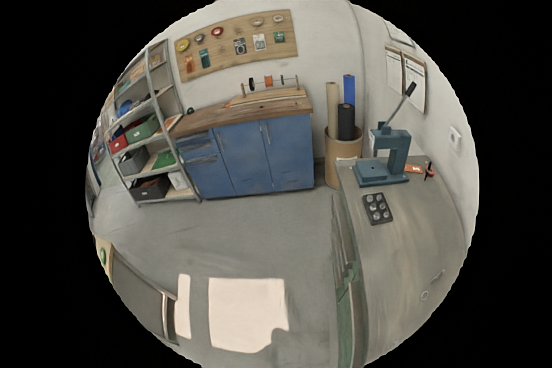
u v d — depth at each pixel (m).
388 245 0.562
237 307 1.269
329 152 1.748
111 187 2.740
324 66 1.512
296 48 1.379
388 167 0.759
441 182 0.694
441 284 0.376
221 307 1.269
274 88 1.680
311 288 1.330
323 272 1.409
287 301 1.279
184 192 2.080
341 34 1.244
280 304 1.267
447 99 0.494
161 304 1.082
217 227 1.835
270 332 1.102
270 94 1.572
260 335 1.086
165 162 1.827
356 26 1.135
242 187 1.901
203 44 1.267
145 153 1.903
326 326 1.086
